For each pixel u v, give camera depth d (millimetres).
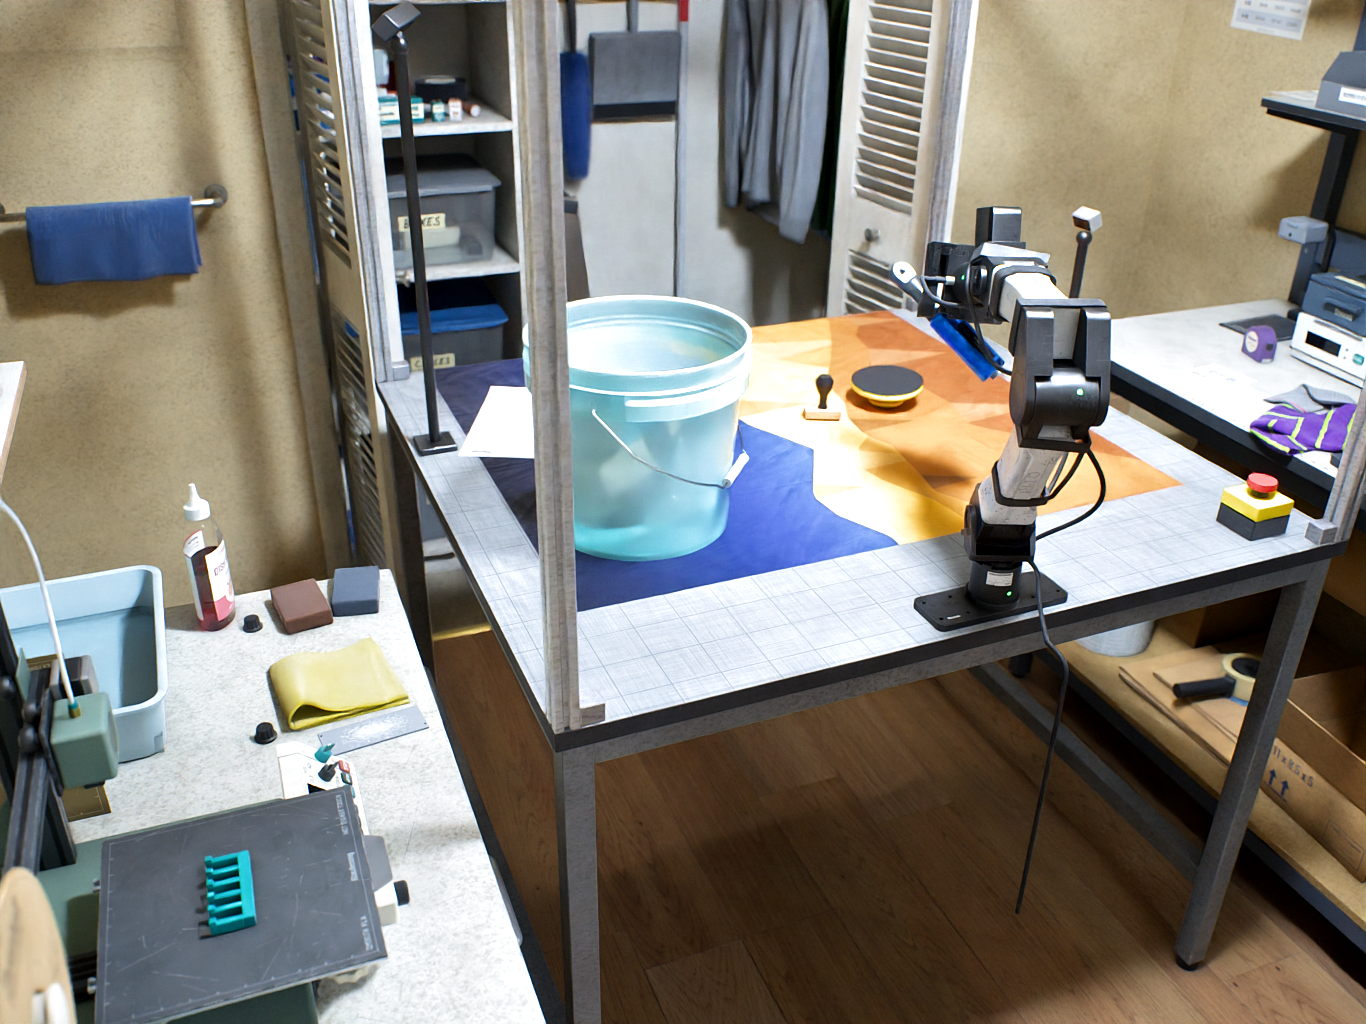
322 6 2040
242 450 2572
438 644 3004
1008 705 2510
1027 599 1547
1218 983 2122
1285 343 2468
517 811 2480
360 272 2219
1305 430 2034
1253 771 1922
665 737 1388
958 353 1723
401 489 2269
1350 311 2243
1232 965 2158
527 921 1941
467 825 1366
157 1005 989
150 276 2261
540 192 1032
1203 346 2444
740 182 3451
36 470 2433
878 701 2827
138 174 2257
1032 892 2305
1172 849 2116
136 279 2248
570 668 1276
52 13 2092
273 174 2330
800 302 3823
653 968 2131
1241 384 2263
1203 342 2465
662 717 1359
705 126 3443
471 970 1187
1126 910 2269
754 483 1846
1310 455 1992
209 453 2548
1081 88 2935
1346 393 2235
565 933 1497
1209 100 2918
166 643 1672
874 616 1525
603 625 1497
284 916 1075
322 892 1100
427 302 1826
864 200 2814
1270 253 2823
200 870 1122
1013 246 1506
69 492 2477
